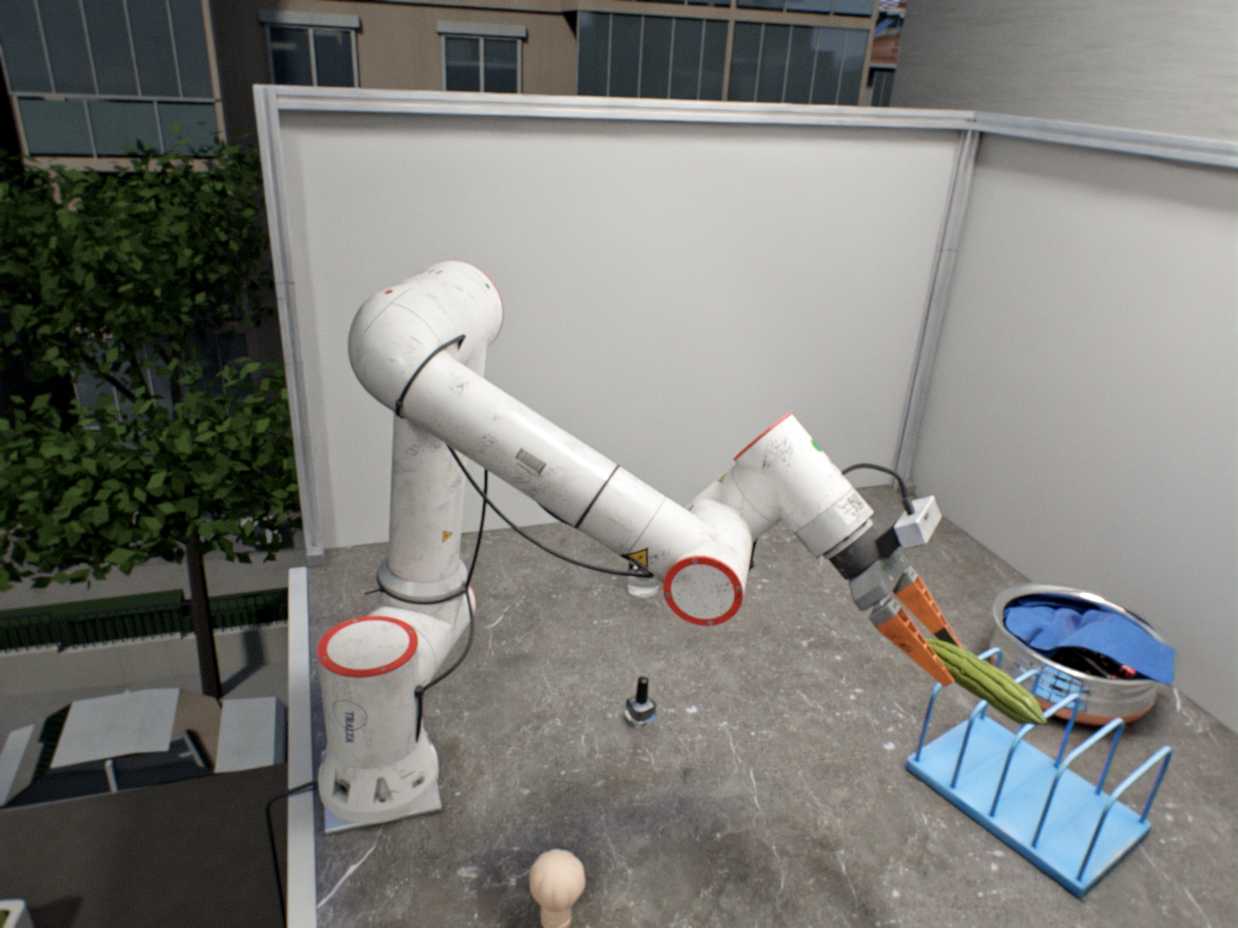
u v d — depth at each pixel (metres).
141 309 12.188
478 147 1.445
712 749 1.232
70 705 14.088
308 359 1.502
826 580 1.646
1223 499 1.300
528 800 1.132
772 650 1.444
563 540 1.732
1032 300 1.613
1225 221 1.260
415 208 1.454
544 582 1.593
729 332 1.737
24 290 11.942
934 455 1.914
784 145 1.610
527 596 1.550
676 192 1.583
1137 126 1.596
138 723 13.737
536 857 1.053
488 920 0.975
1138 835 1.107
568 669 1.374
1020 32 1.837
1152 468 1.408
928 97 2.126
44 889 1.989
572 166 1.506
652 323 1.676
